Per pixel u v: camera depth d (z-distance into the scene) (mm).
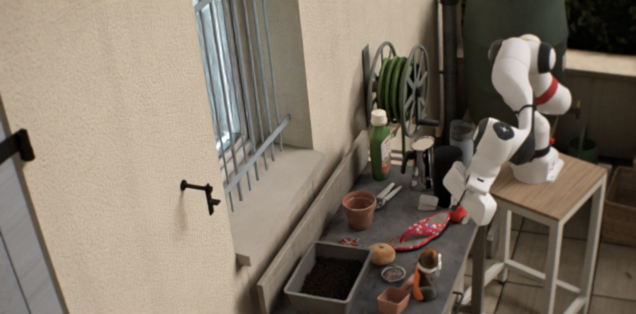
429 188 2851
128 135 1743
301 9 2528
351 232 2695
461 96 4655
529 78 2693
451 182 2377
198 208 2074
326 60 2779
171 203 1947
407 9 3636
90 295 1674
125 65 1699
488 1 3748
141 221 1831
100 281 1704
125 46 1690
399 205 2802
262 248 2365
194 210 2056
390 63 3087
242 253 2302
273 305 2389
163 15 1810
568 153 4148
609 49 4519
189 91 1961
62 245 1569
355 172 2945
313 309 2344
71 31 1515
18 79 1393
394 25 3475
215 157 2127
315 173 2687
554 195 2881
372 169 2932
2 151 1374
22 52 1393
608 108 4319
